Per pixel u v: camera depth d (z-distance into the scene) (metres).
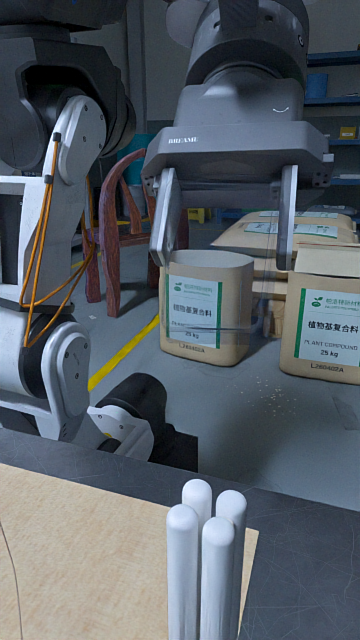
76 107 0.614
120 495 0.402
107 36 4.984
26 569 0.334
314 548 0.351
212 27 0.299
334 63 4.801
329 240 2.115
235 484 0.416
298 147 0.256
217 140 0.270
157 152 0.277
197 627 0.208
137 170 5.105
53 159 0.586
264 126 0.267
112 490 0.410
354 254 1.698
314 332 1.745
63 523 0.373
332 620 0.299
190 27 0.337
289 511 0.386
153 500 0.398
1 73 0.587
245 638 0.288
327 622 0.298
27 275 0.599
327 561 0.340
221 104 0.286
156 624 0.295
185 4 0.322
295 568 0.335
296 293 1.721
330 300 1.679
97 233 2.419
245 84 0.286
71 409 0.681
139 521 0.375
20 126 0.612
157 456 1.097
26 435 0.487
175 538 0.168
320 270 1.675
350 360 1.739
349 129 4.800
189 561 0.173
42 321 0.644
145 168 0.290
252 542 0.355
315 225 2.364
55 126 0.603
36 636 0.289
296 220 2.597
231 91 0.288
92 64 0.666
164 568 0.334
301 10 0.311
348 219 2.634
